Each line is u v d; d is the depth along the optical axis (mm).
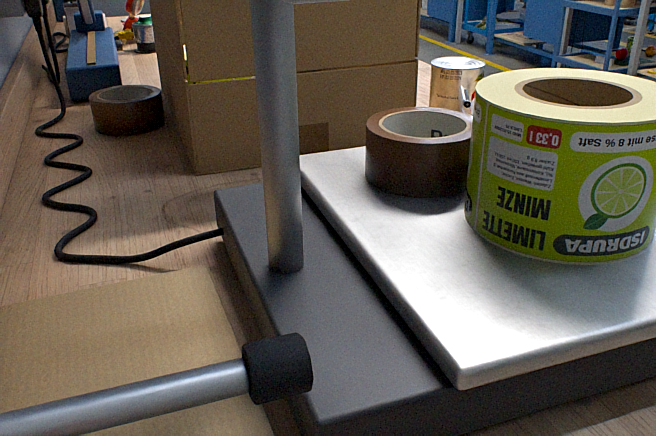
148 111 919
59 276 571
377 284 438
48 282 562
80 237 638
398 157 525
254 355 117
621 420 403
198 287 535
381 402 345
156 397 112
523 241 441
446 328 371
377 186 554
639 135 392
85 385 427
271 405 420
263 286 451
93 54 1124
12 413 108
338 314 419
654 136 397
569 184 409
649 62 4243
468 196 487
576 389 395
